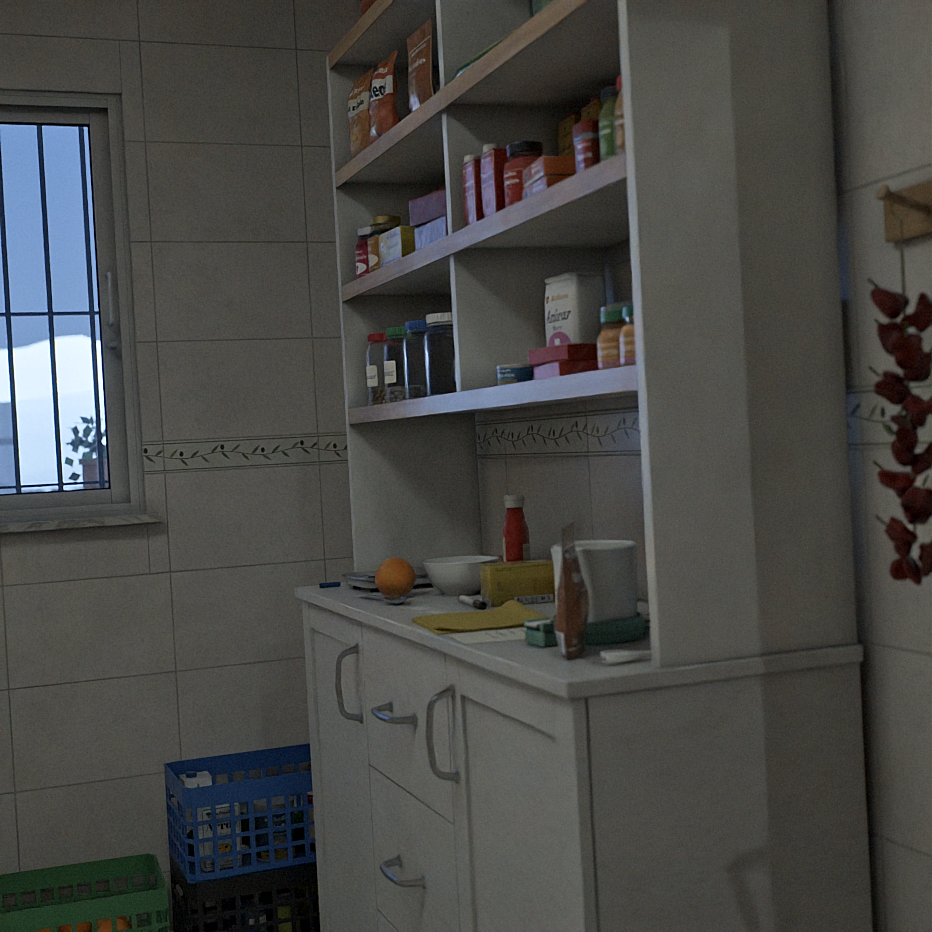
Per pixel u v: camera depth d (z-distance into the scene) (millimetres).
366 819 2470
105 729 3337
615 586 1851
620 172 1657
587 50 1978
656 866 1633
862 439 1727
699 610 1654
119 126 3364
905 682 1673
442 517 2939
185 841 3077
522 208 1942
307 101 3519
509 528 2435
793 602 1702
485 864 1923
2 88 3256
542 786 1714
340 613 2513
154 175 3381
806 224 1709
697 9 1654
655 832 1632
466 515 2958
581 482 2510
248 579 3463
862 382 1719
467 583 2502
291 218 3503
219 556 3436
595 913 1606
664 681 1626
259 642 3472
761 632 1685
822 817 1716
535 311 2297
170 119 3395
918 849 1668
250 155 3466
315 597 2685
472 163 2181
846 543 1730
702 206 1656
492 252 2270
